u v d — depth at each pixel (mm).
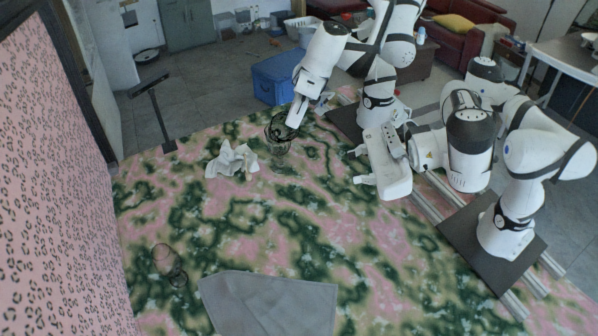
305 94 808
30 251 377
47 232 453
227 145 1157
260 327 710
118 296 689
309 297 782
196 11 3566
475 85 813
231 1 4021
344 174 1091
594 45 1599
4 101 429
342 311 752
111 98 2408
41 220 445
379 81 1054
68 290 447
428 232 909
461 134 528
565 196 1980
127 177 1104
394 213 966
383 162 676
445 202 988
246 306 755
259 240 911
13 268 327
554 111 2847
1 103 419
